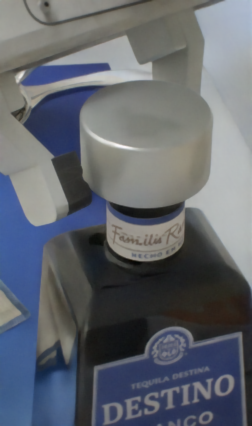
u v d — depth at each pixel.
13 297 0.604
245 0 0.722
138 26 0.363
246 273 0.662
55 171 0.323
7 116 0.314
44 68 0.741
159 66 0.370
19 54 0.311
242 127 0.742
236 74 0.743
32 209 0.331
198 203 0.693
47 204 0.323
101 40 0.365
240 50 0.735
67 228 0.649
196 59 0.359
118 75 0.724
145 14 0.340
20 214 0.648
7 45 0.308
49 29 0.317
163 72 0.367
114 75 0.722
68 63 0.755
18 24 0.311
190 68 0.357
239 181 0.716
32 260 0.626
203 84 0.774
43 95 0.692
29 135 0.318
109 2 0.331
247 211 0.698
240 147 0.738
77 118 0.715
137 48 0.368
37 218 0.330
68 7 0.322
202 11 0.780
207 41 0.777
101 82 0.713
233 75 0.747
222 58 0.759
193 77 0.358
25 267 0.621
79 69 0.749
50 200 0.321
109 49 0.776
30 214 0.332
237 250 0.673
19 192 0.333
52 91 0.696
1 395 0.561
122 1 0.334
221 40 0.758
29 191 0.328
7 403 0.559
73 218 0.655
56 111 0.715
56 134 0.701
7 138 0.314
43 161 0.320
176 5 0.348
